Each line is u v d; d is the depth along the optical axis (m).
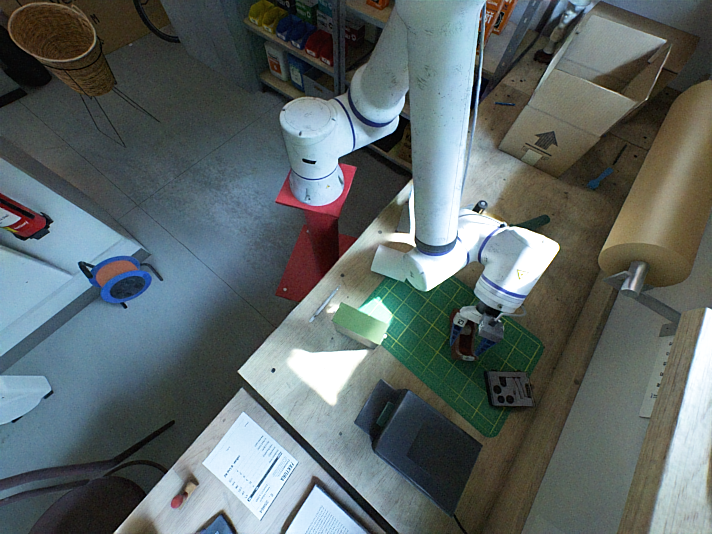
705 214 0.501
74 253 1.405
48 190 1.172
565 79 0.752
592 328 0.691
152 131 2.211
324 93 1.992
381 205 1.989
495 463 0.629
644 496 0.196
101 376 1.488
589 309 0.752
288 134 0.729
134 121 2.249
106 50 2.559
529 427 0.657
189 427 1.405
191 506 0.700
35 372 1.488
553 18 1.276
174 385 1.480
